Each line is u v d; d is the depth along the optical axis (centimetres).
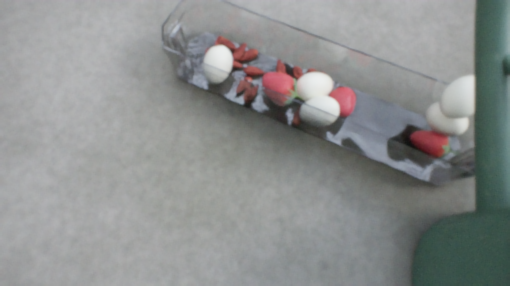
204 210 41.1
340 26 52.4
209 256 39.1
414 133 43.6
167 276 38.2
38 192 41.7
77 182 42.3
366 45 51.1
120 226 40.3
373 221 41.0
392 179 43.0
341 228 40.6
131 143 44.4
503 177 30.9
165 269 38.5
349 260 39.2
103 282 37.9
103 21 52.1
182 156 43.8
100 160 43.4
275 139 44.9
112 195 41.7
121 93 47.3
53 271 38.3
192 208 41.2
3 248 39.3
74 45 50.3
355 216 41.2
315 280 38.3
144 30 51.5
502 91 28.9
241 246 39.6
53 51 49.8
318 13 53.3
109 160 43.4
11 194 41.6
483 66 29.1
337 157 44.1
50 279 38.0
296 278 38.4
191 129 45.3
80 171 42.8
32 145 44.1
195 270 38.5
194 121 45.8
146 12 52.9
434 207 41.7
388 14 53.5
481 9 28.1
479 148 31.5
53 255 38.9
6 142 44.2
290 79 40.7
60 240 39.6
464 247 30.5
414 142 43.5
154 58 49.6
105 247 39.3
